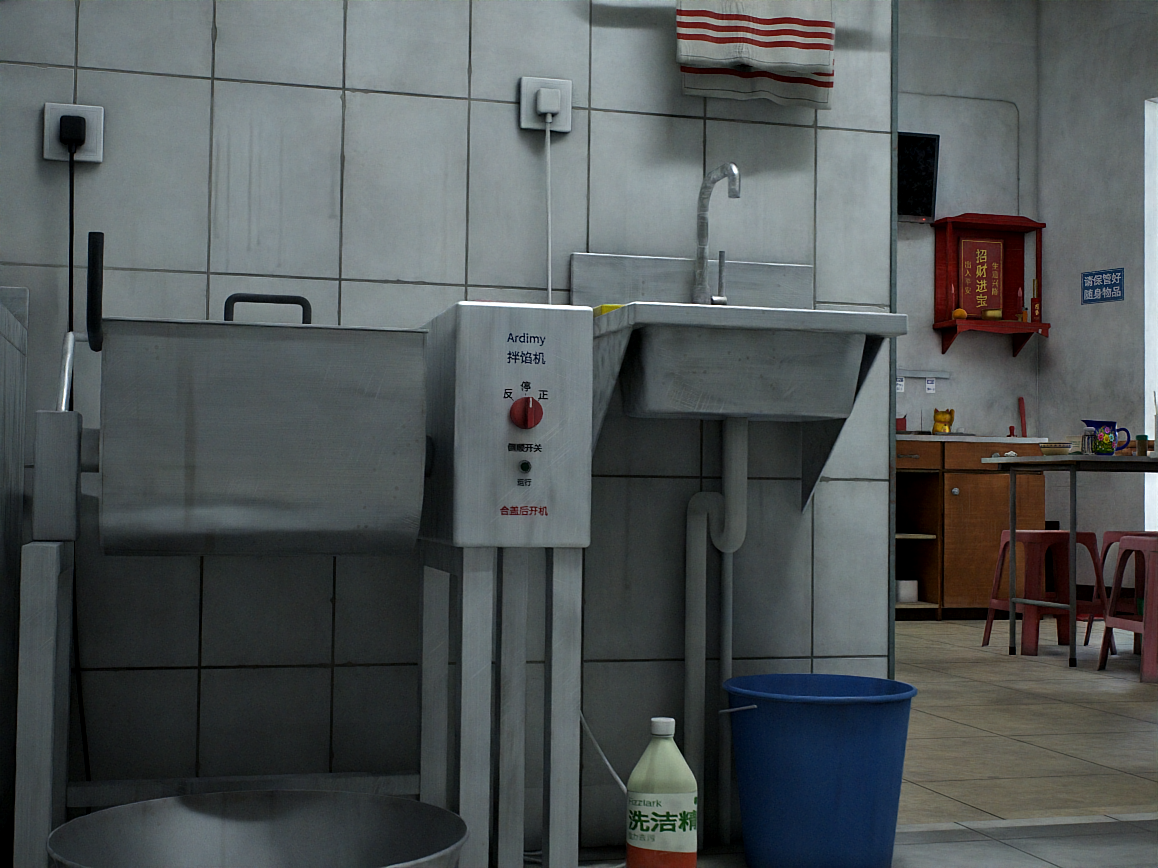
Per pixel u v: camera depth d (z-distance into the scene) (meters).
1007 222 7.627
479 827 1.982
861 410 2.620
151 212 2.326
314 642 2.368
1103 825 2.687
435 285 2.436
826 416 2.277
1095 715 4.064
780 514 2.576
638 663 2.503
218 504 1.969
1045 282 7.820
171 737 2.309
